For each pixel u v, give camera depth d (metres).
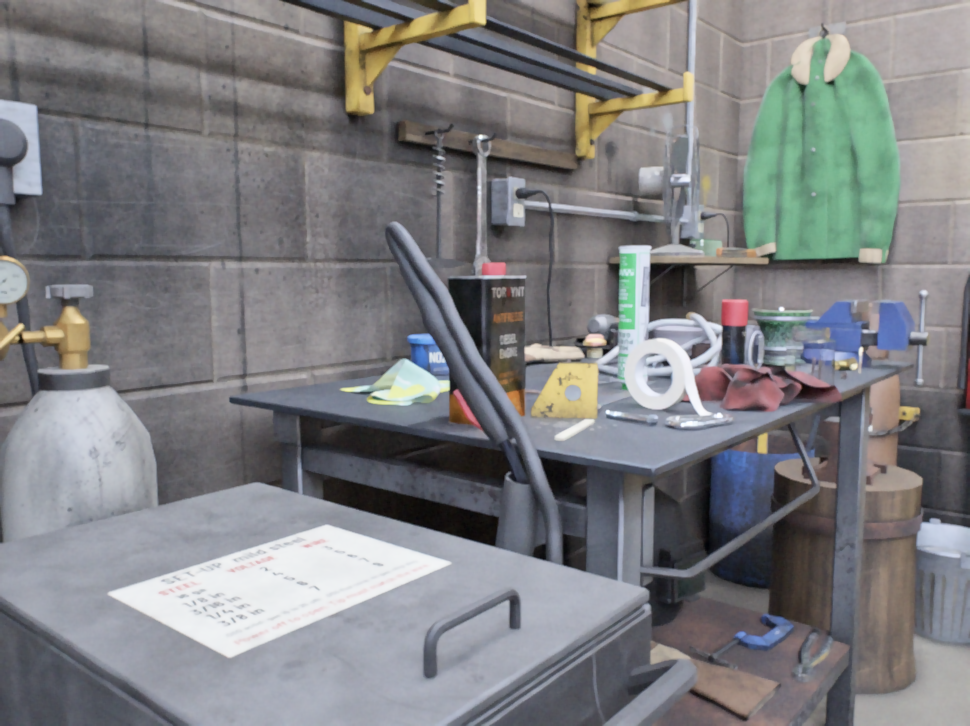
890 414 2.606
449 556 0.812
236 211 1.368
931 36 2.573
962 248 2.570
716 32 2.780
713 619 1.908
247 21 1.364
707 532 3.015
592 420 1.047
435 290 0.950
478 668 0.583
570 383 1.091
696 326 1.695
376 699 0.541
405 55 1.649
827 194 2.734
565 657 0.626
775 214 2.850
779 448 2.935
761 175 2.860
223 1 1.323
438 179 1.662
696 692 1.557
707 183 2.800
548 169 2.064
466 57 1.664
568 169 2.110
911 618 2.067
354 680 0.566
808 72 2.732
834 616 1.793
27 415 0.963
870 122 2.634
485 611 0.613
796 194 2.811
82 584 0.742
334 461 1.246
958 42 2.528
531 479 0.873
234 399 1.290
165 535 0.879
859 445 1.728
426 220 1.729
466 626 0.652
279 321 1.452
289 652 0.608
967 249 2.561
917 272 2.657
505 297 1.045
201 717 0.520
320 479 1.331
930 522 2.514
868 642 2.017
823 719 1.907
